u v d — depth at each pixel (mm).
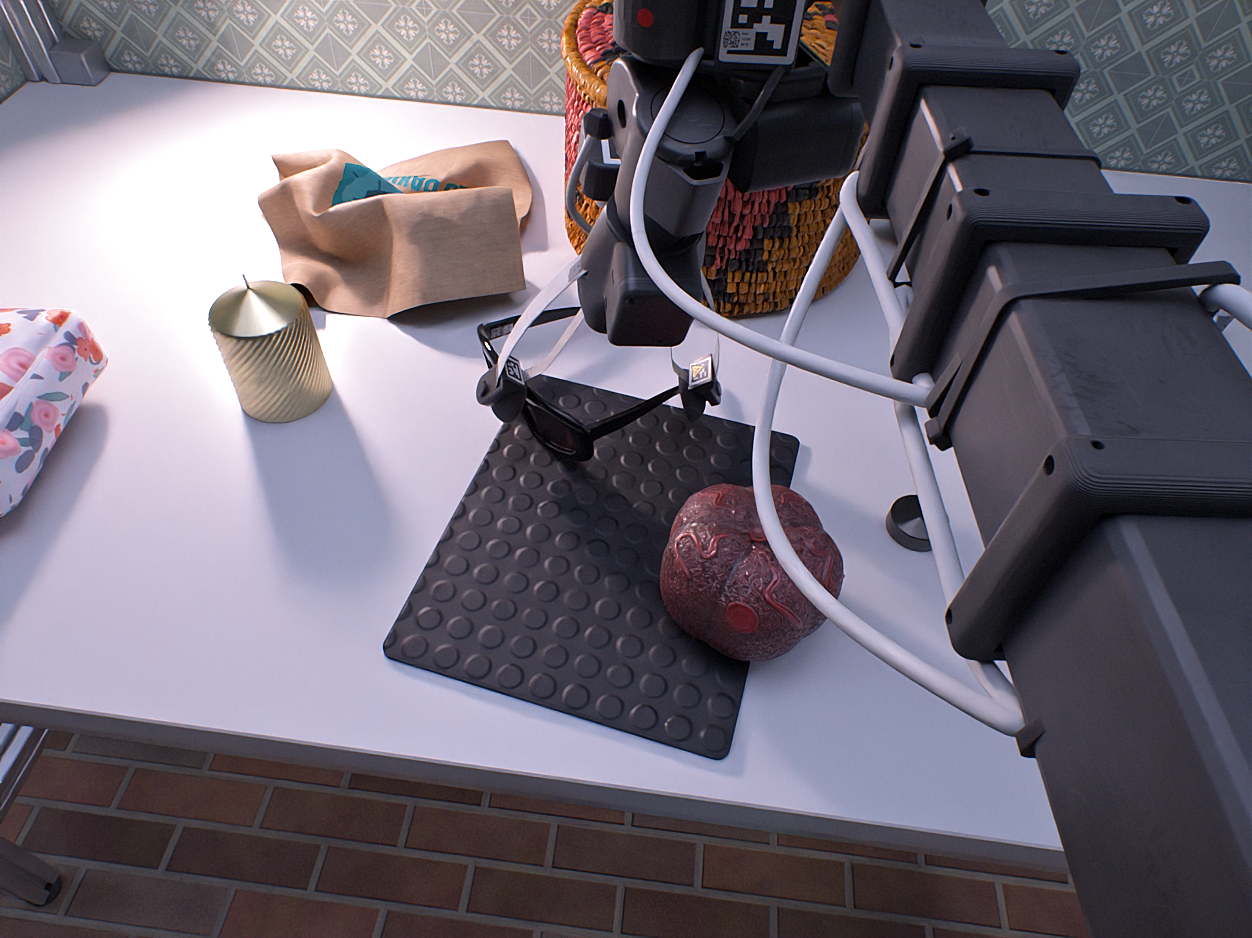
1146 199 186
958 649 174
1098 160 213
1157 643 123
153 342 695
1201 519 135
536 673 515
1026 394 165
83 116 916
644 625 539
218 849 1149
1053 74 233
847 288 772
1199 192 898
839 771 487
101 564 558
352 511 593
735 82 357
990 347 182
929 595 566
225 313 588
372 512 593
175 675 510
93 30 946
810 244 697
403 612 539
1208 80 840
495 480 610
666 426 649
